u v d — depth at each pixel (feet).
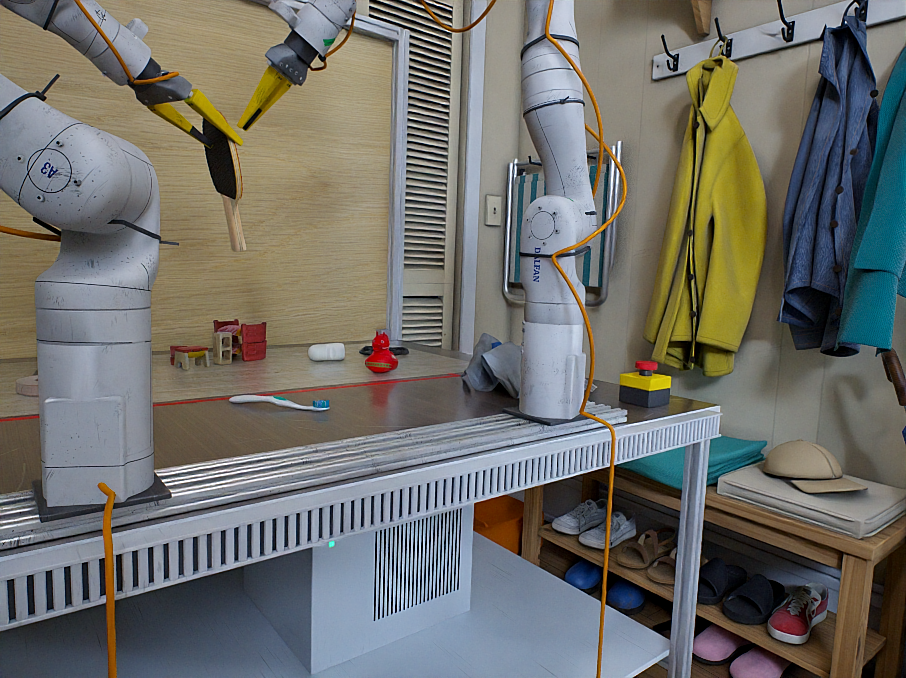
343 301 6.393
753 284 5.571
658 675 4.950
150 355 1.899
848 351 4.950
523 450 2.770
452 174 7.662
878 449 5.011
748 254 5.607
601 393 4.105
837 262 4.677
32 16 2.688
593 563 6.308
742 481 4.795
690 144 5.692
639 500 6.822
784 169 5.502
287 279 5.992
